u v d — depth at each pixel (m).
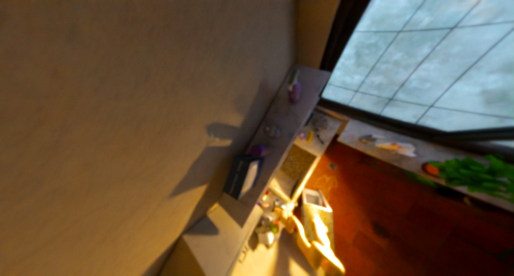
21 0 0.154
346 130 1.339
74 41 0.175
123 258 0.418
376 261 1.854
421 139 1.157
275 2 0.418
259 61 0.491
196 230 0.694
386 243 1.838
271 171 0.754
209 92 0.359
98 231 0.313
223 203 0.841
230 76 0.398
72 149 0.214
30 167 0.201
